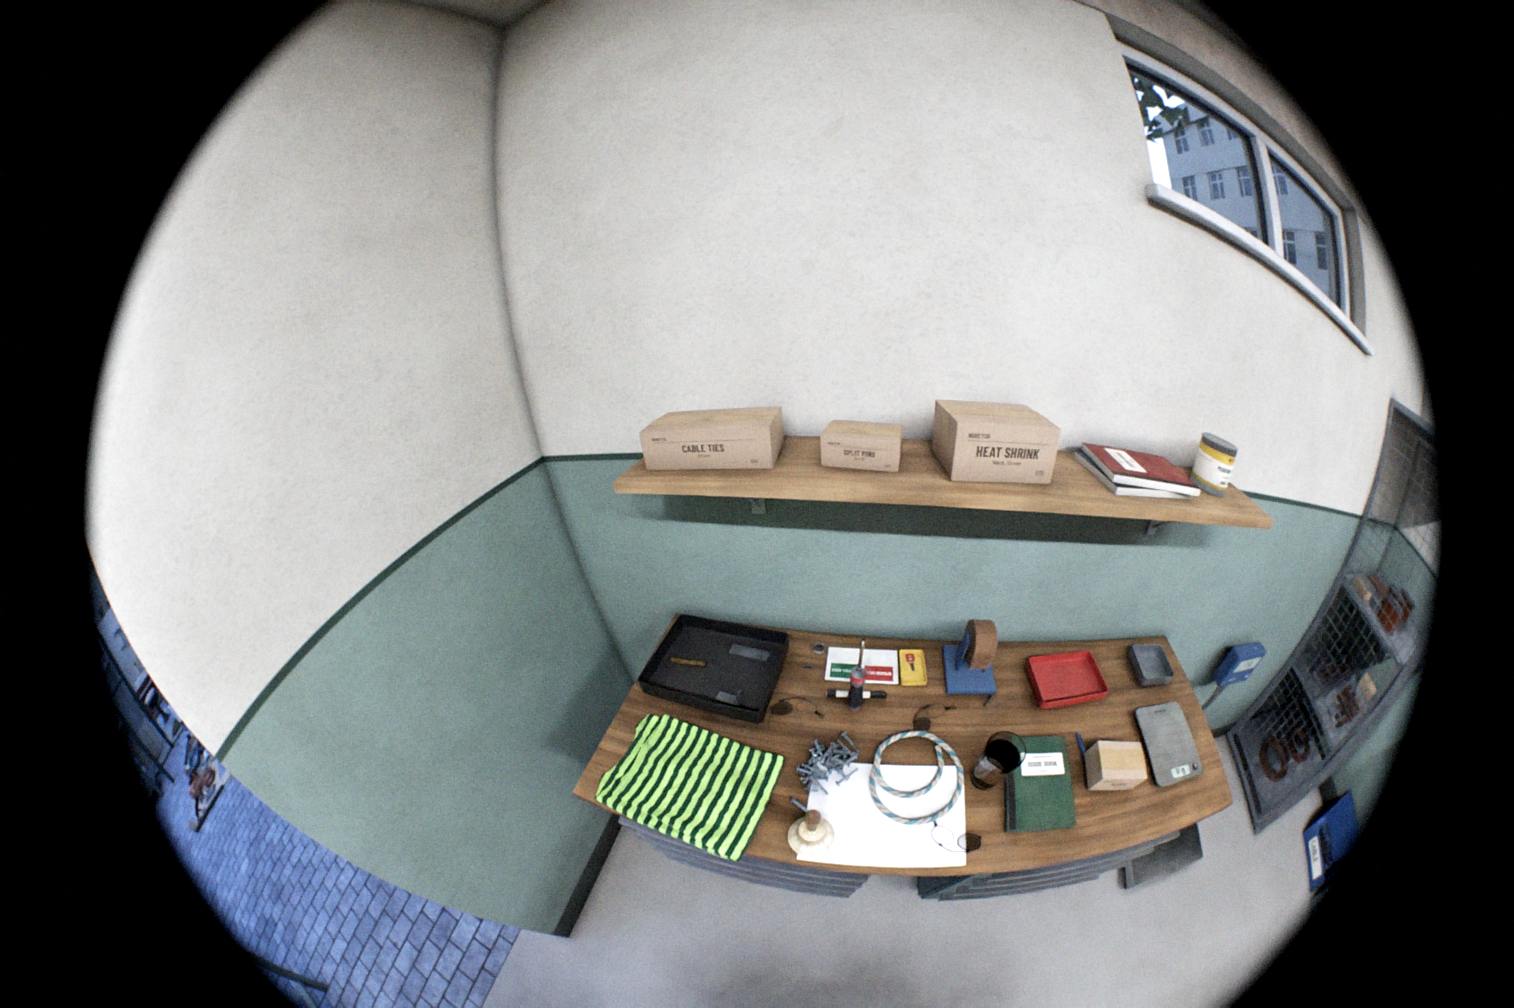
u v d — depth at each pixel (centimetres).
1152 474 44.0
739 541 90.6
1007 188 41.1
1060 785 49.4
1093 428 56.8
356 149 20.0
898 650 90.0
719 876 104.5
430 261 49.0
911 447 65.0
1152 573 65.5
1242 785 54.4
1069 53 18.3
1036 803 48.2
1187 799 32.8
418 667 55.7
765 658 91.5
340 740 33.9
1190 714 48.7
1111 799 42.9
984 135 36.8
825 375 67.1
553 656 97.7
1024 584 77.3
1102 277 42.8
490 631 76.4
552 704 95.5
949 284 53.3
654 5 28.8
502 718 76.6
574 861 90.9
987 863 42.3
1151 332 43.5
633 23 32.0
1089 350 50.4
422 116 28.6
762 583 95.4
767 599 97.8
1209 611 63.2
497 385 75.1
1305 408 26.9
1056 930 56.5
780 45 34.4
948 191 44.8
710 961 73.4
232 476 18.9
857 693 72.9
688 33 33.9
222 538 17.2
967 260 50.2
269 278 17.0
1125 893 54.3
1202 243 28.5
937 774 59.7
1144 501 42.4
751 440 59.0
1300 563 41.2
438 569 63.0
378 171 27.7
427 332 53.8
